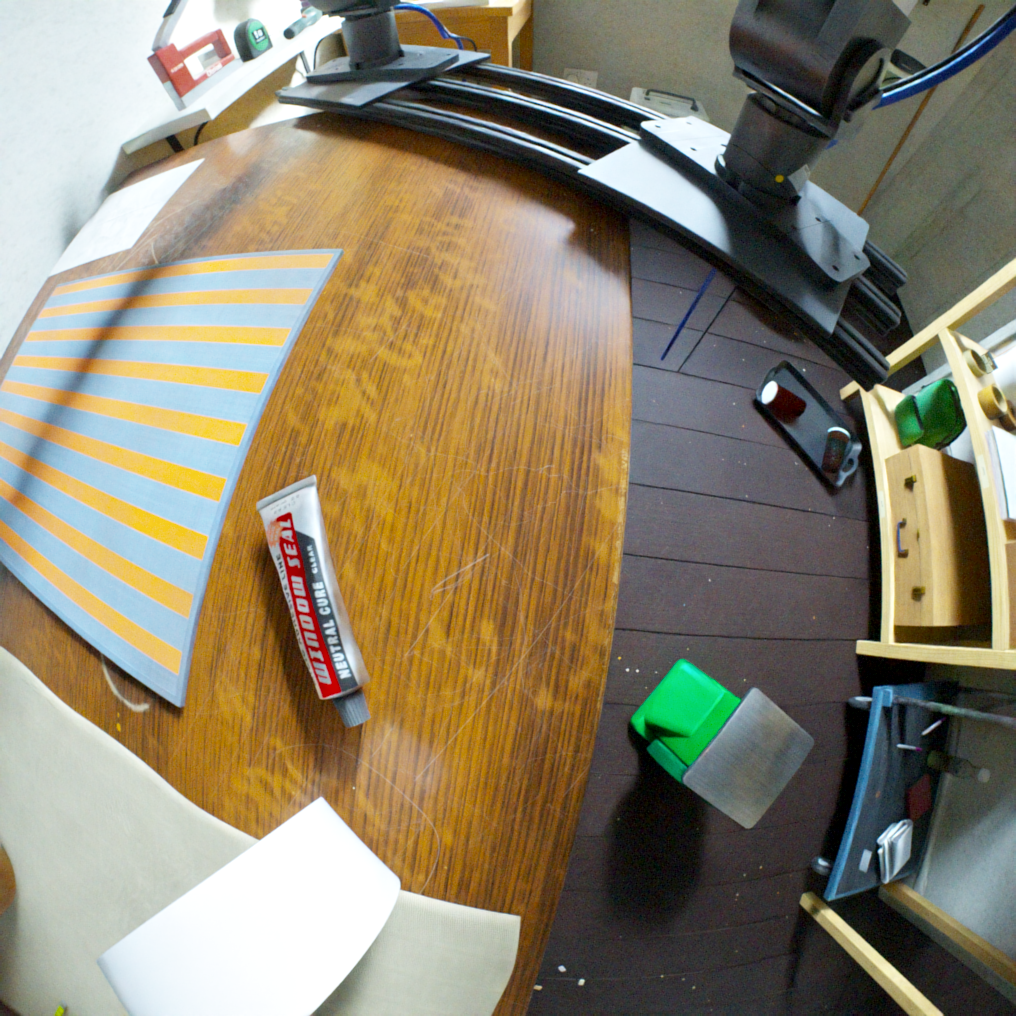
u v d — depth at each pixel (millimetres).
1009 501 476
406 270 215
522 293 206
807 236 178
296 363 198
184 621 156
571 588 163
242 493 178
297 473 180
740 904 693
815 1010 473
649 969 639
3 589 162
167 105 332
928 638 769
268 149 285
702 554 1019
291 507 160
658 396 1155
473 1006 98
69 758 131
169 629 155
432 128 258
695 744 671
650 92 1026
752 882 715
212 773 138
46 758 128
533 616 160
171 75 250
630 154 213
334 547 170
